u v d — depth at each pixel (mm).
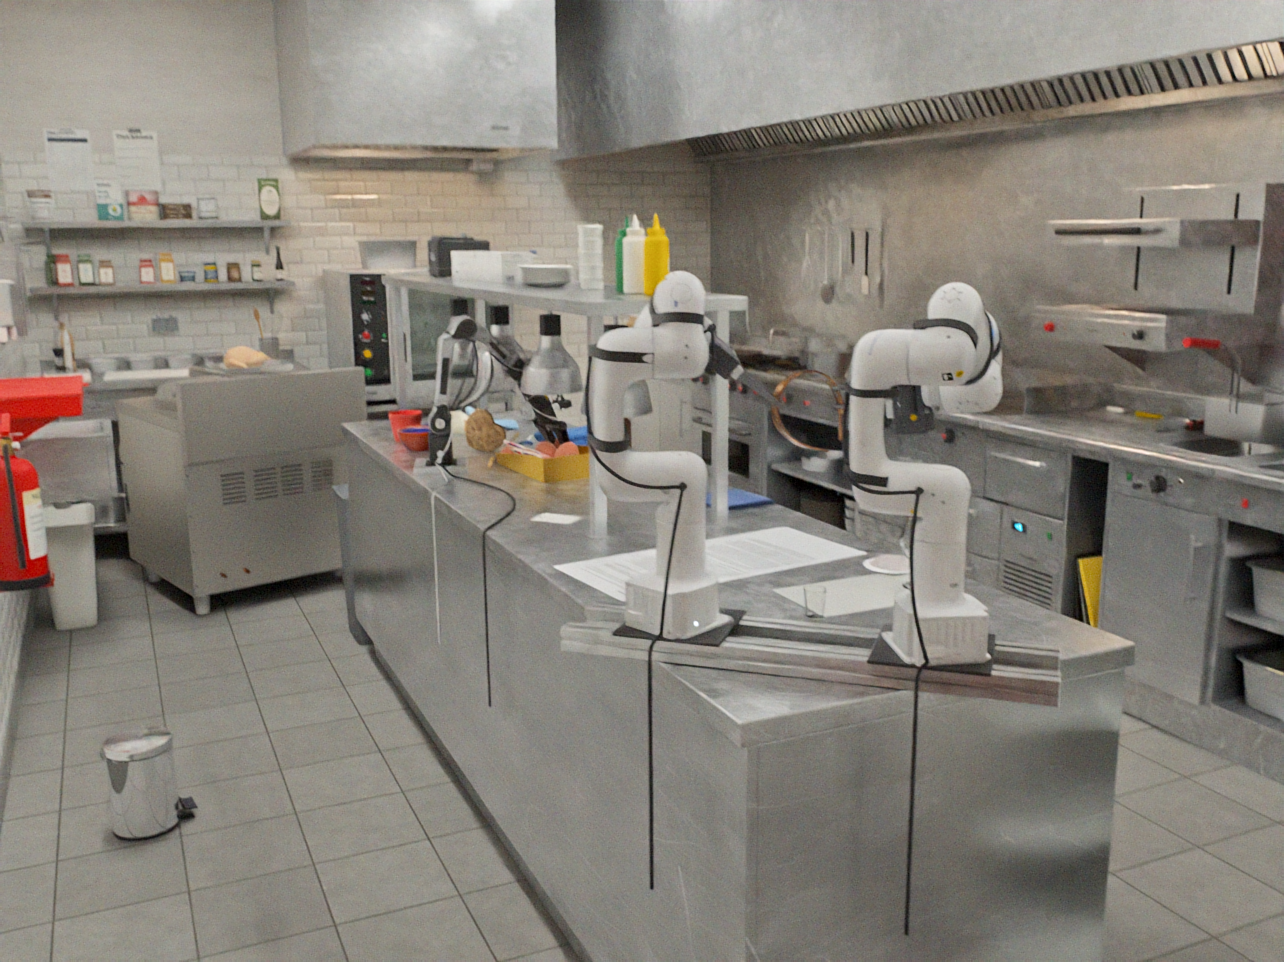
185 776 3506
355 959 2610
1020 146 4975
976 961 1931
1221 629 3505
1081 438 3856
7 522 3428
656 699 1936
